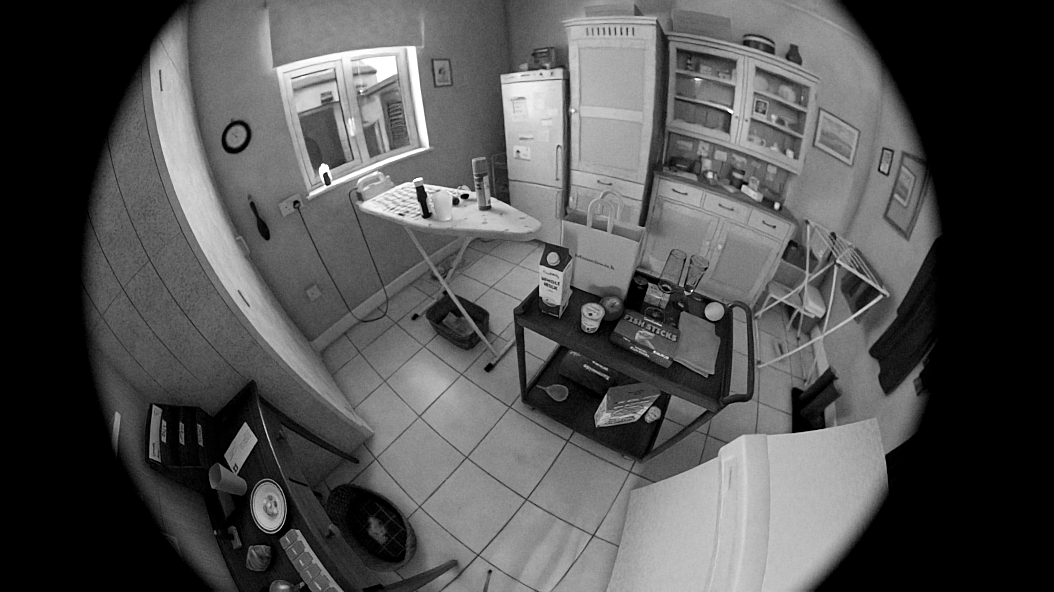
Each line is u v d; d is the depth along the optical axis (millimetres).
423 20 1176
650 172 1670
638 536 521
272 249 1103
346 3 693
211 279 386
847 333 729
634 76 1174
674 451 939
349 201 1457
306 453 763
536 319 776
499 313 1809
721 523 222
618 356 645
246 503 227
